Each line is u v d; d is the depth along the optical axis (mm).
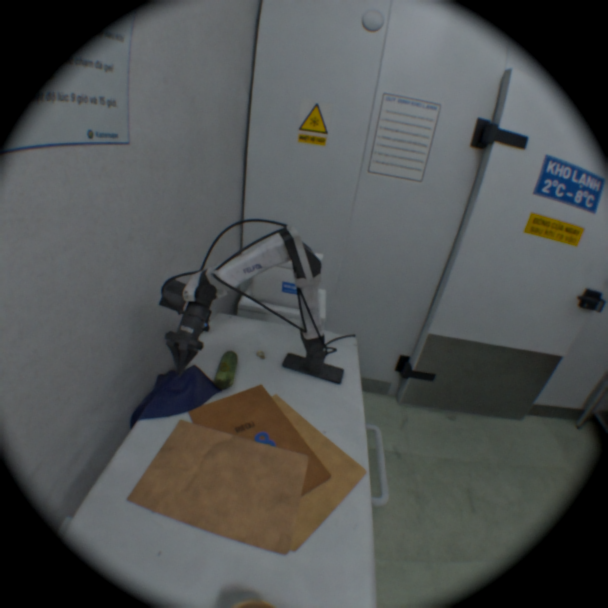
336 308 1849
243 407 776
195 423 708
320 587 439
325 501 582
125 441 632
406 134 1374
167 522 498
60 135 445
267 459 650
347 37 1212
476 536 1259
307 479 621
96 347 661
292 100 1364
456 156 1390
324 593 431
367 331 1899
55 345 533
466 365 1817
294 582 443
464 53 1174
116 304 715
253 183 1565
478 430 1898
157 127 733
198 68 858
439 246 1604
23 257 431
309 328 839
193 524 503
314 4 1156
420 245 1614
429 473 1575
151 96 673
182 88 801
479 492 1483
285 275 1327
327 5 1153
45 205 455
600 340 1730
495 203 1376
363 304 1816
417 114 1327
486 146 1293
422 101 1298
